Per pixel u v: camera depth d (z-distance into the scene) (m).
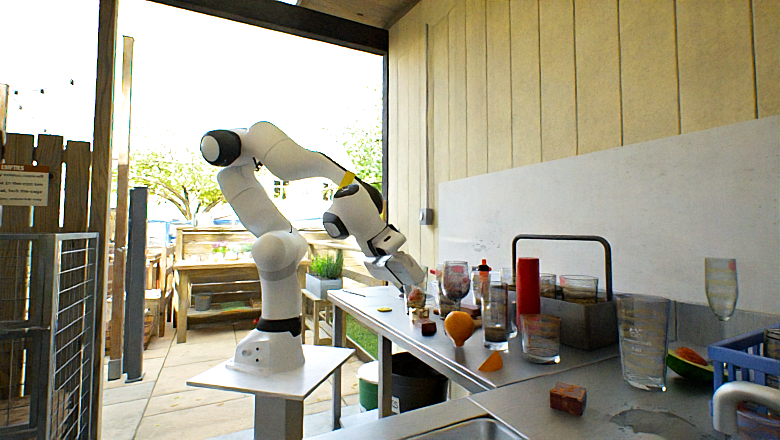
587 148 1.149
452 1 1.846
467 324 0.822
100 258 1.775
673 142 0.928
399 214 2.327
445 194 1.855
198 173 13.995
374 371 1.952
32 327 1.248
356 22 2.444
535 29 1.351
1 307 1.611
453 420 0.526
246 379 0.941
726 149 0.831
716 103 0.852
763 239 0.771
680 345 0.862
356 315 1.277
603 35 1.109
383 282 2.276
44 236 1.285
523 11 1.407
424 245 2.038
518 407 0.564
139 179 14.057
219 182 1.048
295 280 1.031
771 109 0.767
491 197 1.542
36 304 1.267
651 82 0.982
